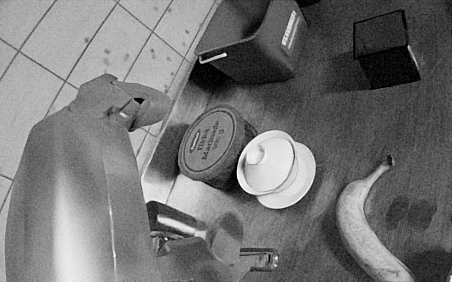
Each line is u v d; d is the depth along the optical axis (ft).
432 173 1.039
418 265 0.917
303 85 1.737
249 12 2.064
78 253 0.211
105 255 0.225
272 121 1.759
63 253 0.205
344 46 1.672
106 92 0.427
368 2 1.713
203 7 2.343
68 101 1.602
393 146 1.203
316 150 1.460
